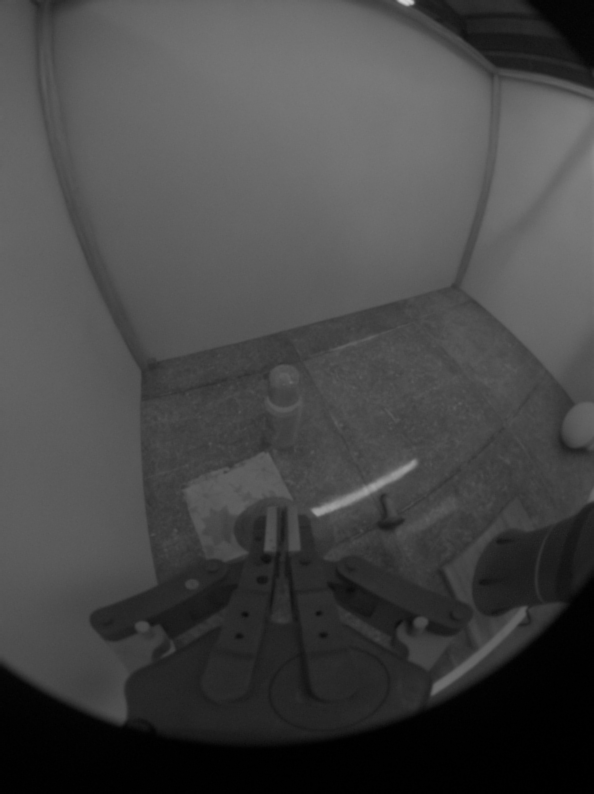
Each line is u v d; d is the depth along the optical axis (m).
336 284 0.560
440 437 0.352
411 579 0.185
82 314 0.311
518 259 0.444
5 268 0.155
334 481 0.333
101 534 0.178
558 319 0.339
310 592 0.050
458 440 0.337
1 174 0.135
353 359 0.520
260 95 0.280
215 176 0.350
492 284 0.561
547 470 0.211
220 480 0.347
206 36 0.197
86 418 0.253
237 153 0.335
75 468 0.193
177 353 0.557
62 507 0.146
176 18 0.164
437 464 0.316
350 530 0.269
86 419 0.252
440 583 0.162
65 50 0.141
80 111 0.219
